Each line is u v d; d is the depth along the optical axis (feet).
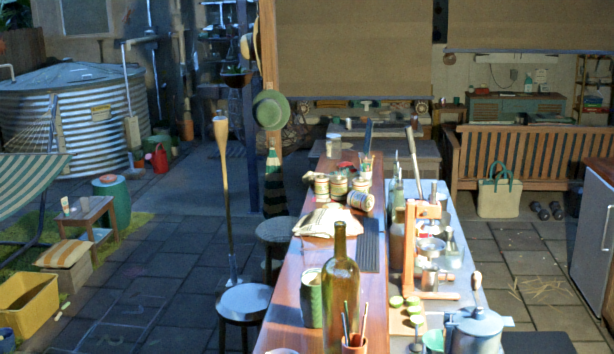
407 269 6.269
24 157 14.140
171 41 24.813
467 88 23.628
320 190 7.821
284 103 11.072
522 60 22.271
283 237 9.071
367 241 6.419
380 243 6.410
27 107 19.371
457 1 13.594
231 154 22.647
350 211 7.399
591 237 10.440
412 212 6.020
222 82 24.572
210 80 25.194
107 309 11.388
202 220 15.997
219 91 23.634
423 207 5.961
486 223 14.976
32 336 10.404
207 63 24.202
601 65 22.374
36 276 11.422
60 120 19.517
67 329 10.655
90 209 13.431
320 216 6.771
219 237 14.813
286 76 14.942
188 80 23.703
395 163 8.040
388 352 4.438
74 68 21.069
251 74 13.941
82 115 19.872
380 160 9.608
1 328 10.001
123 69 21.850
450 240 7.587
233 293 7.354
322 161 9.679
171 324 10.810
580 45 13.499
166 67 25.276
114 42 25.209
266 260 9.335
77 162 20.287
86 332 10.555
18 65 23.714
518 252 13.186
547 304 10.852
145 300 11.733
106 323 10.869
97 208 13.482
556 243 13.542
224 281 12.008
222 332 7.189
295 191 18.092
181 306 11.463
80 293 12.061
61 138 19.738
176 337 10.374
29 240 14.963
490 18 13.612
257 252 13.849
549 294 11.229
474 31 13.796
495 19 13.601
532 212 15.553
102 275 12.873
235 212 16.508
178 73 25.295
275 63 10.980
